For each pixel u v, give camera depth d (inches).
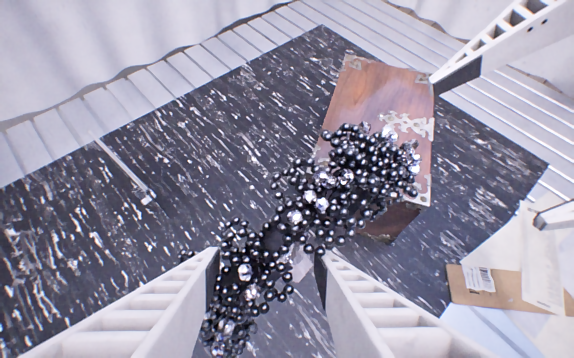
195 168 24.61
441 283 20.22
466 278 20.30
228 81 30.64
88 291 19.12
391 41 35.97
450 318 19.06
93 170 24.14
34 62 24.73
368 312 2.95
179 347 3.01
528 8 5.92
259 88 30.23
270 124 27.59
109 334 2.46
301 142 26.55
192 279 3.68
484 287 20.03
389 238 21.00
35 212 21.96
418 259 21.08
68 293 19.02
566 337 18.68
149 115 27.66
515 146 27.21
